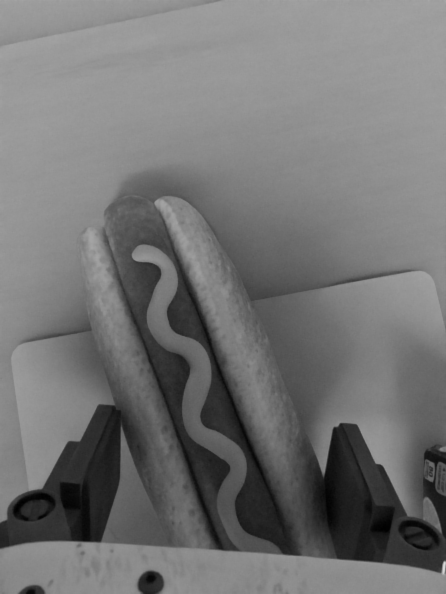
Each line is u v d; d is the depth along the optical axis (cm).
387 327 19.3
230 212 20.1
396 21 21.1
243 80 20.7
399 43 21.0
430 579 8.4
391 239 20.0
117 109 20.5
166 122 20.5
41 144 20.3
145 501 18.5
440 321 19.3
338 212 20.1
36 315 19.6
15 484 18.8
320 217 20.1
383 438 18.8
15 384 18.9
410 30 21.0
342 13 21.1
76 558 8.2
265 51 20.9
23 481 18.9
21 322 19.5
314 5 21.1
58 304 19.6
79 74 20.7
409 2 21.2
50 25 23.0
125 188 20.1
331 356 19.2
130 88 20.6
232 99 20.6
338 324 19.3
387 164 20.4
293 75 20.8
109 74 20.7
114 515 18.4
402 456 18.8
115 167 20.2
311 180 20.3
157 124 20.5
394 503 13.1
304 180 20.3
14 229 19.9
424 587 8.3
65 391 18.9
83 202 20.1
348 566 8.5
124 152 20.3
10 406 19.2
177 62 20.8
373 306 19.4
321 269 19.9
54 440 18.7
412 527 11.6
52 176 20.2
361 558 12.5
